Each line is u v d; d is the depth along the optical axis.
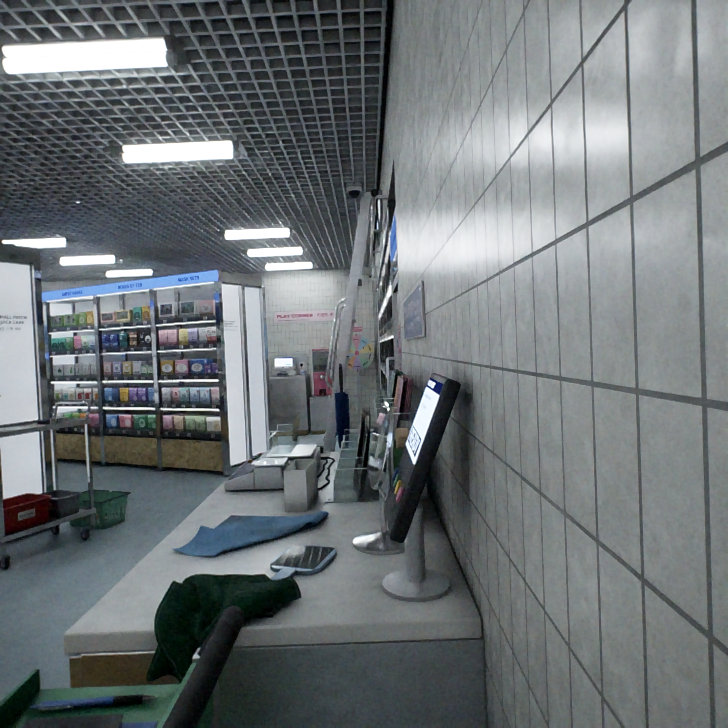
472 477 0.821
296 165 3.737
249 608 0.794
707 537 0.246
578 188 0.375
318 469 1.791
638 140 0.292
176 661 0.762
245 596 0.809
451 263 0.934
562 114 0.399
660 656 0.292
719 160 0.227
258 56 2.337
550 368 0.448
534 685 0.534
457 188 0.845
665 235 0.270
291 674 0.786
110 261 6.857
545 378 0.462
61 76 2.431
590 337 0.365
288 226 5.640
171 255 6.957
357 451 1.546
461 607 0.817
